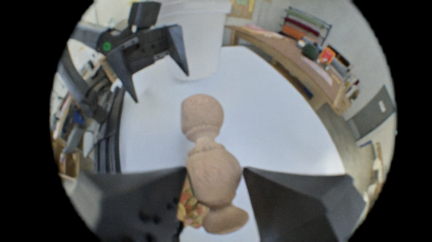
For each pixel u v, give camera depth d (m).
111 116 0.232
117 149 0.203
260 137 0.295
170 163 0.230
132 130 0.258
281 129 0.317
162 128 0.278
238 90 0.391
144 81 0.386
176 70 0.347
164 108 0.316
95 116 0.160
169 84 0.380
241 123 0.314
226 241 0.128
